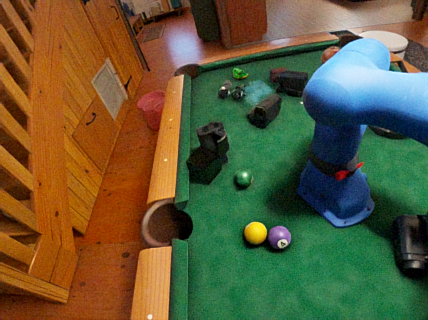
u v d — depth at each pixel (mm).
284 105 911
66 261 1363
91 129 1933
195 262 552
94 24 2212
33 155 1273
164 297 465
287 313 426
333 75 321
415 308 357
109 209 1738
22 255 1063
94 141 1951
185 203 656
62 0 1707
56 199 1400
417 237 406
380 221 501
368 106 315
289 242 500
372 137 687
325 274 459
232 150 799
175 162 755
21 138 1205
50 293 1168
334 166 493
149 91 3040
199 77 1267
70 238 1450
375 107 313
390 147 641
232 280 502
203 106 1042
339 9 3983
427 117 275
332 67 333
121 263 1394
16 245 1043
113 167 2087
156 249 551
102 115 2153
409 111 291
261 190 656
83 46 2003
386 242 463
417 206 495
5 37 1140
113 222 1640
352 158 483
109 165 2122
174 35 4814
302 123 812
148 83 3241
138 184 1857
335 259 474
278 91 948
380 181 574
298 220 564
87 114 1906
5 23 1674
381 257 445
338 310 402
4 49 1149
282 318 421
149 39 5071
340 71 321
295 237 536
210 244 577
